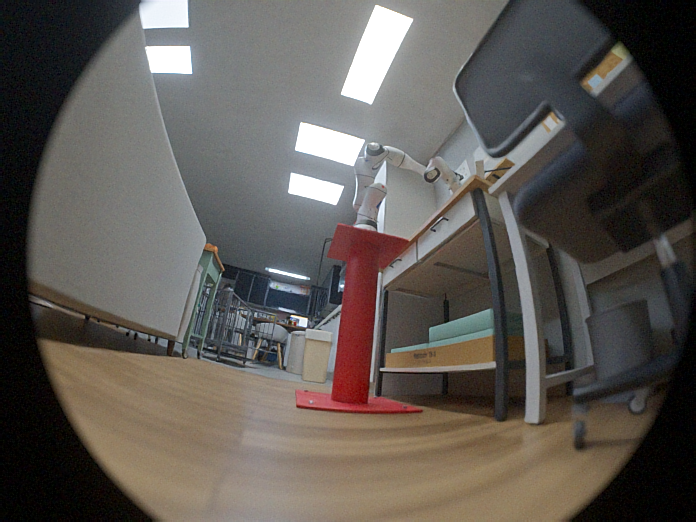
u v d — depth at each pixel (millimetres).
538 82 240
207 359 1578
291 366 2769
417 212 2101
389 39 1343
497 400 513
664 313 363
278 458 239
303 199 3380
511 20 305
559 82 202
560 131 436
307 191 3145
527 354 471
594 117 162
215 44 1311
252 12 1112
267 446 274
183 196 821
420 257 1152
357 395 833
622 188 194
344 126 2242
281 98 1934
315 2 1096
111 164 356
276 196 3347
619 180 186
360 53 1479
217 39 1271
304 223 3942
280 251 4961
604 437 184
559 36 207
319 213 3662
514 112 345
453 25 1171
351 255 1136
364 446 348
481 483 176
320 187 3059
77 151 235
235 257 5504
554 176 272
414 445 358
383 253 1224
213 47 1333
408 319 1633
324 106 2029
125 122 350
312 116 2140
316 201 3404
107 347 477
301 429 410
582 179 240
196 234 1059
